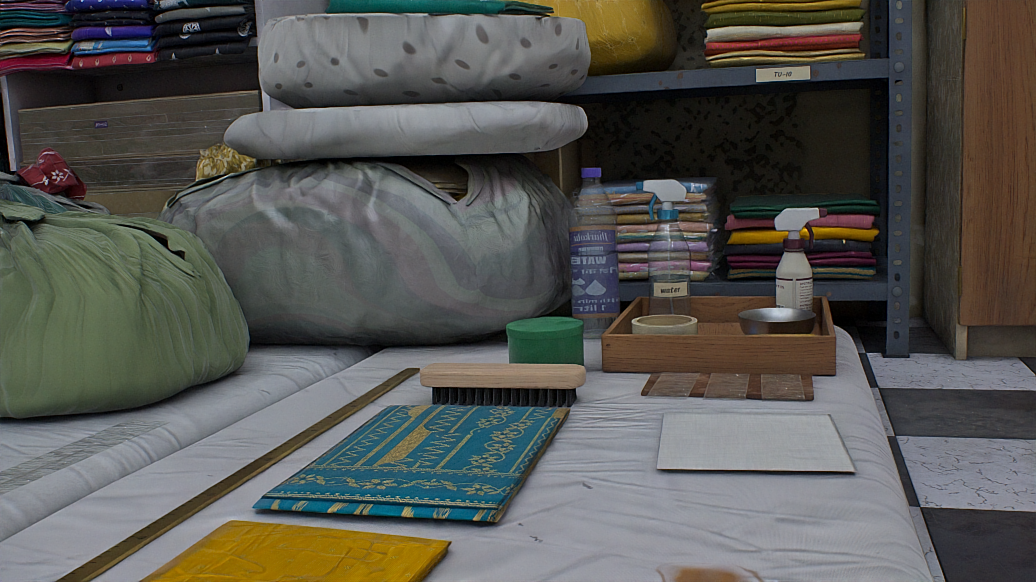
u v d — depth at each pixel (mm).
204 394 1253
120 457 1016
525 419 1031
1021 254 1541
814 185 2023
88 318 1137
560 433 1011
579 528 760
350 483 851
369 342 1511
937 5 1767
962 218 1557
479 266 1414
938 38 1763
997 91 1512
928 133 1908
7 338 1135
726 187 2074
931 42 1850
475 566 701
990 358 1613
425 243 1410
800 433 958
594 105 2124
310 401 1194
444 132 1374
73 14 2093
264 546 728
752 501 800
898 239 1620
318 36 1411
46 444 1056
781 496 808
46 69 2090
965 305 1577
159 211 2081
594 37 1717
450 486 833
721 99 2047
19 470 966
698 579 657
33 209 1307
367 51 1395
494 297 1422
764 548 703
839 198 1782
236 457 982
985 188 1540
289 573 680
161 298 1185
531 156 1804
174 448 1083
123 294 1153
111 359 1133
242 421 1125
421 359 1410
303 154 1481
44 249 1161
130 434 1079
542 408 1074
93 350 1128
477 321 1437
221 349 1296
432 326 1446
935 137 1817
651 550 712
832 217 1666
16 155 2209
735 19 1657
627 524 764
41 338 1123
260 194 1485
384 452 939
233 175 1548
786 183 2038
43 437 1085
